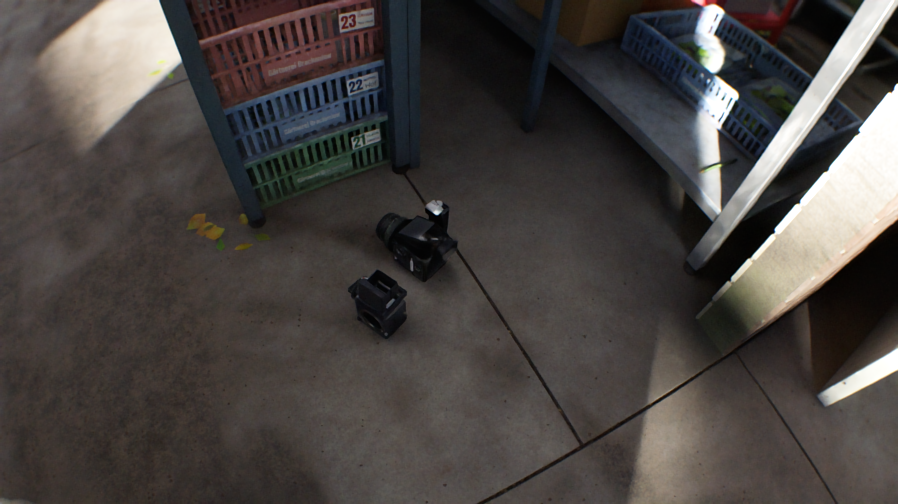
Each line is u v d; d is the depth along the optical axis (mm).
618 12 1173
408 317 1050
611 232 1175
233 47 999
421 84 1442
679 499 872
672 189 1258
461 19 1657
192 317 1041
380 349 1014
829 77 595
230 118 1107
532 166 1275
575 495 879
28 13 1894
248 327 1032
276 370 987
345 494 875
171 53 1570
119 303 1055
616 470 901
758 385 992
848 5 1626
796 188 999
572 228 1176
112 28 1709
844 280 1137
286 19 791
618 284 1102
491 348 1020
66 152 1319
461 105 1393
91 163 1288
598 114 1399
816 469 894
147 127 1358
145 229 1160
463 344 1023
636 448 922
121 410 933
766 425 942
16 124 1412
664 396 980
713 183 985
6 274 1095
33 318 1032
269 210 1187
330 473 892
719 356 1019
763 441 925
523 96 1426
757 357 1019
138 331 1022
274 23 787
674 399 971
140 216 1182
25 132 1384
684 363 1010
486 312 1059
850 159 576
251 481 879
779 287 804
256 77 873
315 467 897
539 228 1173
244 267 1105
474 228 1167
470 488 885
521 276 1105
